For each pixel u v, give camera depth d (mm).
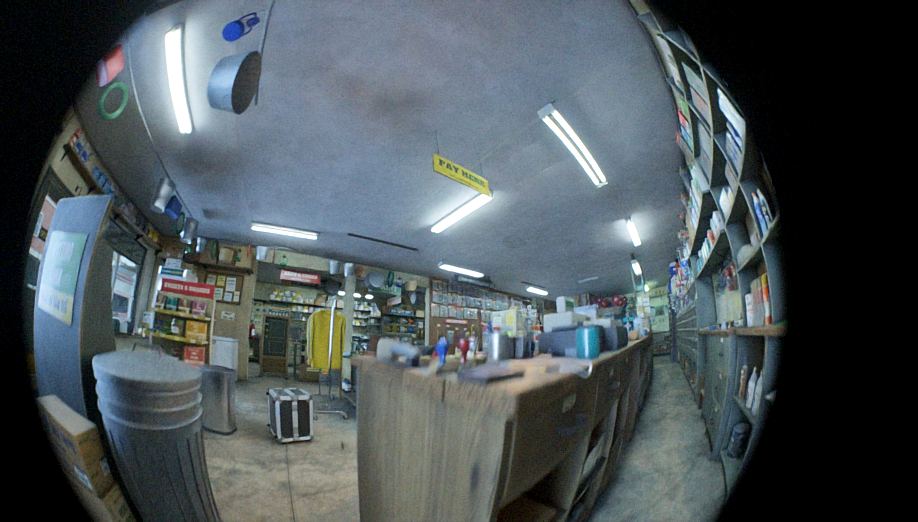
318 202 2876
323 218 3311
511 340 822
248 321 3976
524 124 1478
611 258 3954
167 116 885
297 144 1810
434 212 3134
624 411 854
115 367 268
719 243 495
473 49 890
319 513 827
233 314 3835
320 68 1045
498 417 288
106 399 205
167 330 1637
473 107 1415
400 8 618
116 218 1401
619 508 468
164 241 3127
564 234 3324
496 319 3757
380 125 1675
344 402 3373
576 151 1437
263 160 1941
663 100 498
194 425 499
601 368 460
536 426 310
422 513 381
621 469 801
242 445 1369
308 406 1860
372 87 1275
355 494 1076
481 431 309
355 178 2423
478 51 899
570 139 1315
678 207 1593
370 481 660
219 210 2739
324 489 1079
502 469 263
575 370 363
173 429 382
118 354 325
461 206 2897
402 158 2106
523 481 281
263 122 1446
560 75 887
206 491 433
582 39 497
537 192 2402
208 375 1492
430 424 426
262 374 4559
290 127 1581
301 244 4252
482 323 6886
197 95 873
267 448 1457
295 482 1085
